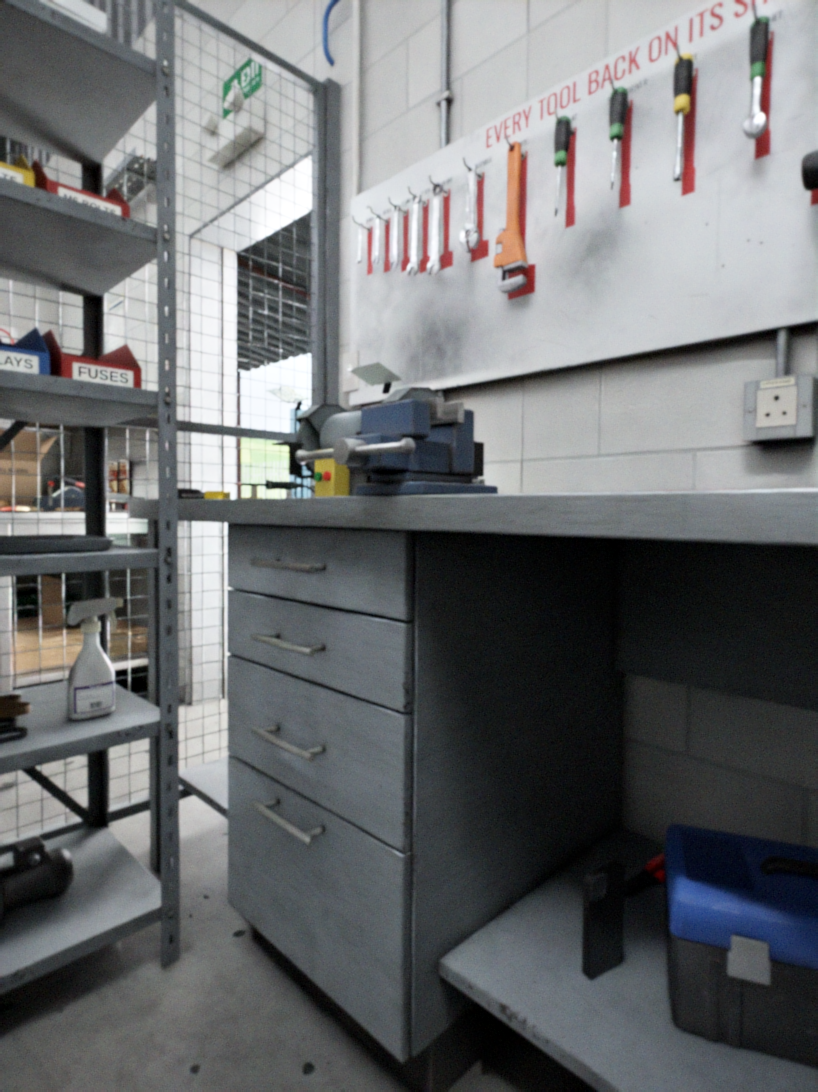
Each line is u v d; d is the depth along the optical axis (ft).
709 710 3.904
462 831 3.102
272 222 8.351
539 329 4.615
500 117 4.831
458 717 3.054
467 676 3.093
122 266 4.112
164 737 3.858
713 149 3.723
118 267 4.130
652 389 4.124
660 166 3.951
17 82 3.774
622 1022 2.631
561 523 2.094
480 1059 3.264
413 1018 2.896
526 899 3.460
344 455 2.555
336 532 3.129
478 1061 3.252
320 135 6.270
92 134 4.294
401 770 2.822
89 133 4.283
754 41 3.416
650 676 3.988
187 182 8.886
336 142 6.372
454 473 2.844
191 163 8.786
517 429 4.902
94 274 4.256
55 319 13.094
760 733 3.698
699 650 3.767
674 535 1.824
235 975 3.840
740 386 3.740
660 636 3.937
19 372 3.267
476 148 5.005
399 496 2.659
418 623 2.835
